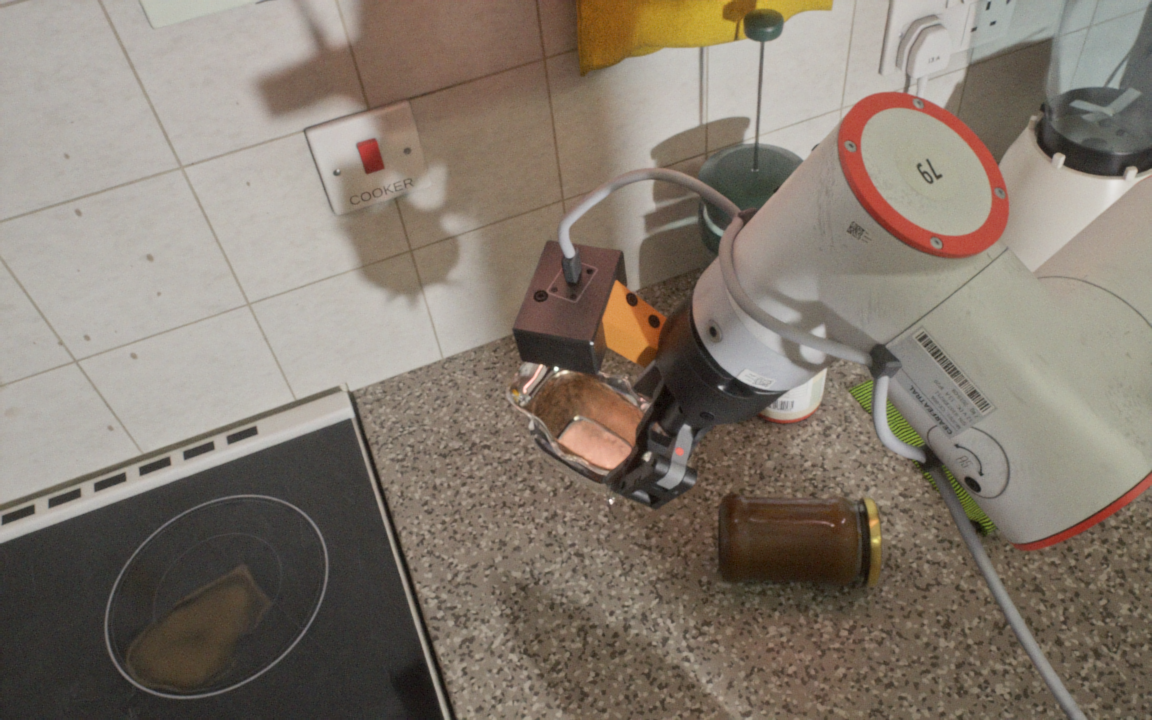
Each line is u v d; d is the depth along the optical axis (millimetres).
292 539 859
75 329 801
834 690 723
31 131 678
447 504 868
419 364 981
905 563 787
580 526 839
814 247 400
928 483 835
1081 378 375
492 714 736
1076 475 370
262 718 751
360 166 787
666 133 897
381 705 749
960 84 1001
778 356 456
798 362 457
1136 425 373
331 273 861
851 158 376
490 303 960
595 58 747
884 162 382
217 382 897
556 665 757
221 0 362
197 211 769
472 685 752
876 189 373
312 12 696
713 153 936
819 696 721
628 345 535
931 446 412
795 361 457
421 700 748
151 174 734
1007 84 1028
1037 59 1019
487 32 759
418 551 838
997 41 978
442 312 944
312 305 877
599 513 846
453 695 749
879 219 369
